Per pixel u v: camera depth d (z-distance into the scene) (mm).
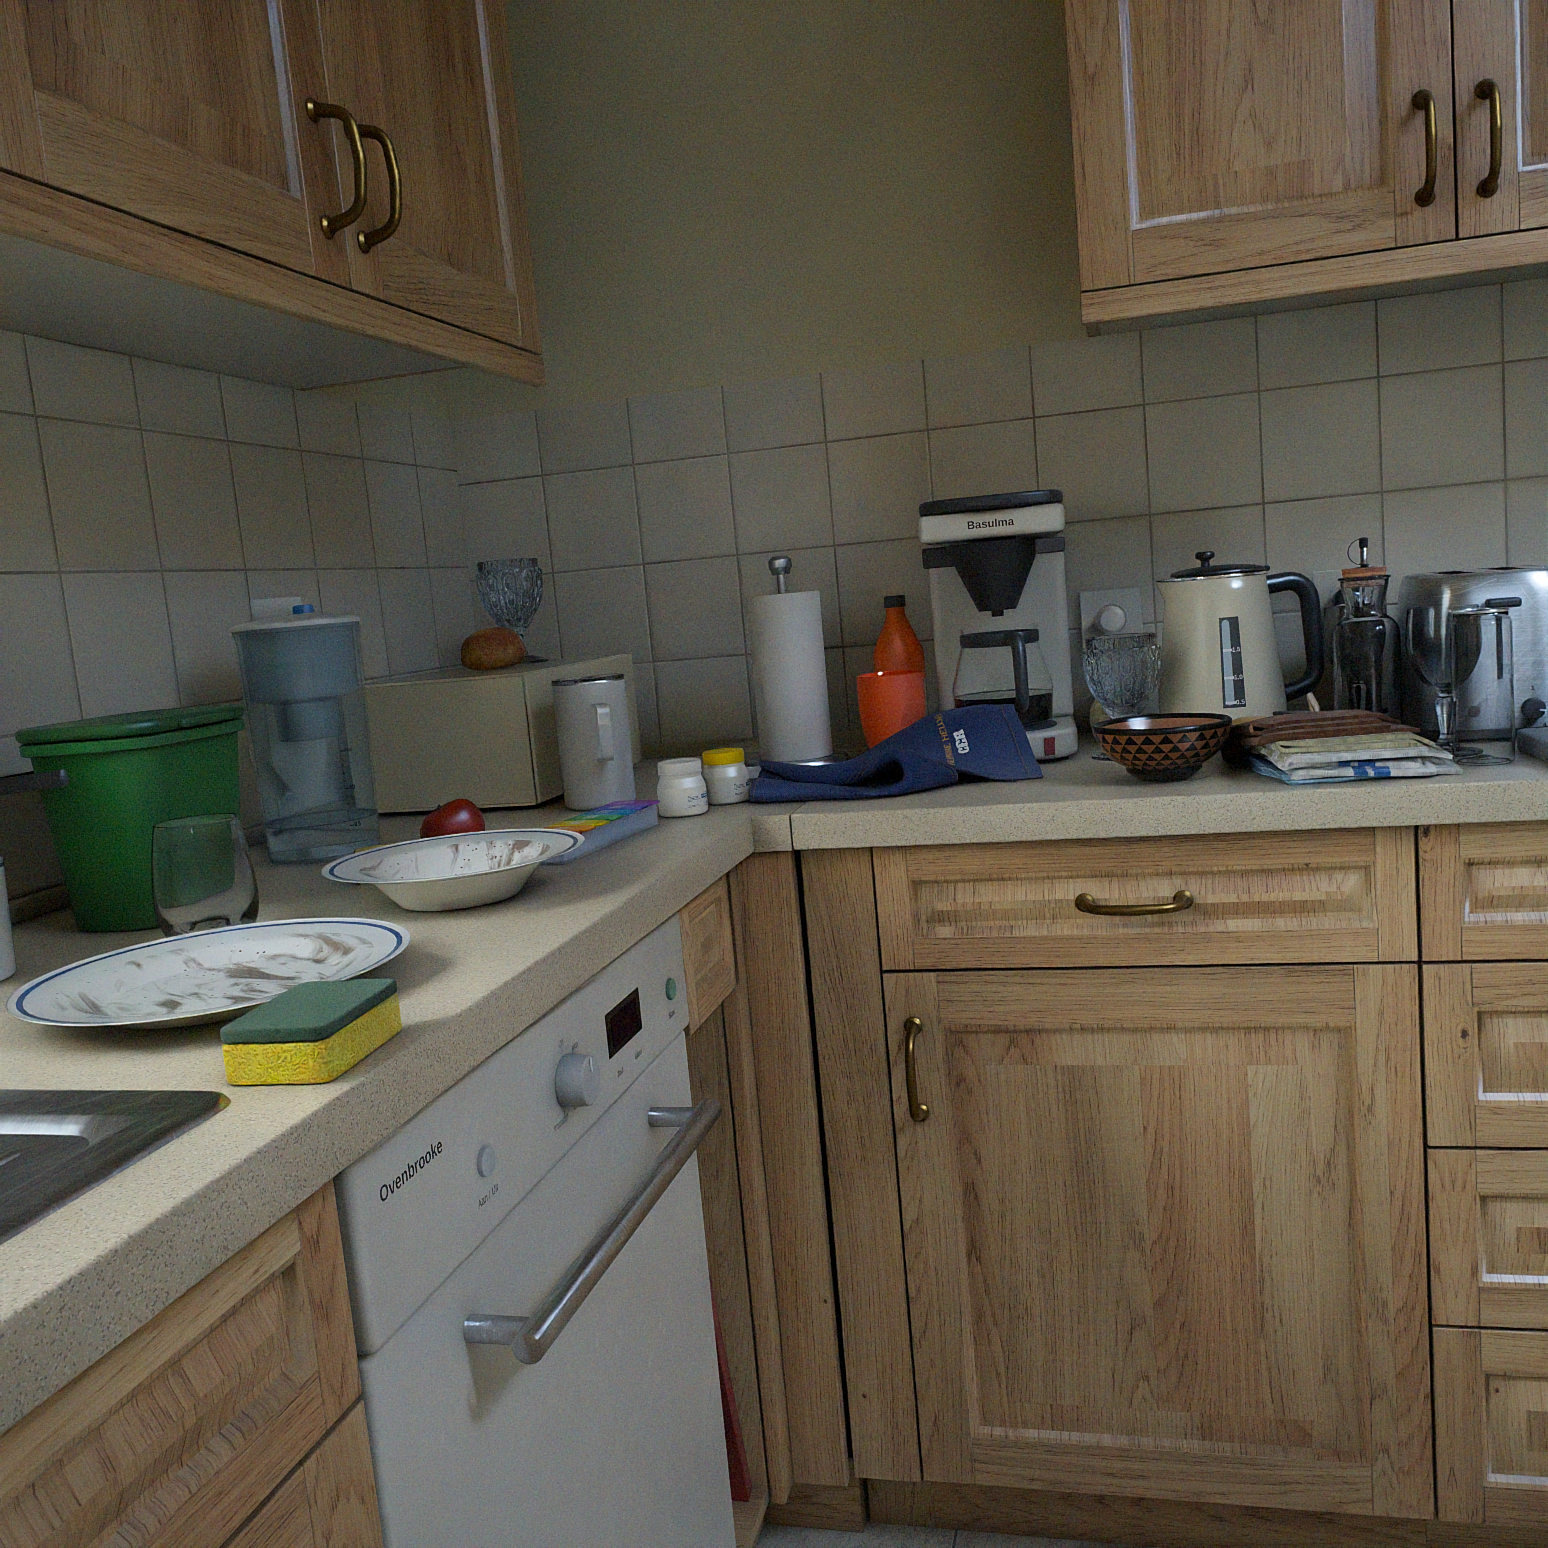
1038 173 1921
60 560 1369
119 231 991
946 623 1880
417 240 1431
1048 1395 1569
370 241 1305
